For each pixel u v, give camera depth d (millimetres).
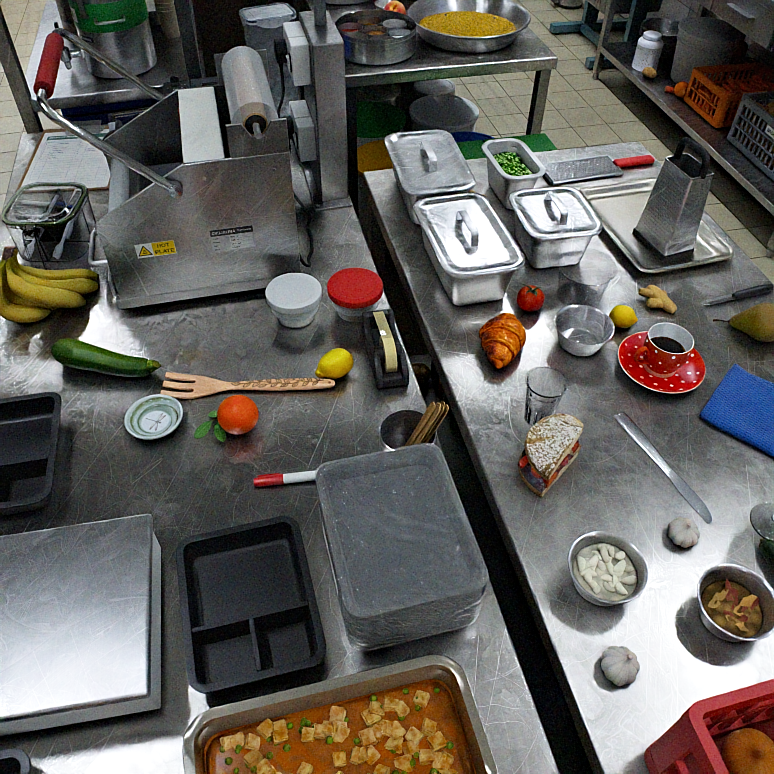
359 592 861
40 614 859
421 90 2984
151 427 1165
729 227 3060
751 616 934
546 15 4712
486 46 2174
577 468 1127
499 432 1175
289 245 1339
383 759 771
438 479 963
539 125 2371
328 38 1382
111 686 802
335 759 764
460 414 1204
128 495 1085
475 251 1345
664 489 1100
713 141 3173
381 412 1202
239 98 1170
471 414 1201
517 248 1348
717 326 1356
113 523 948
